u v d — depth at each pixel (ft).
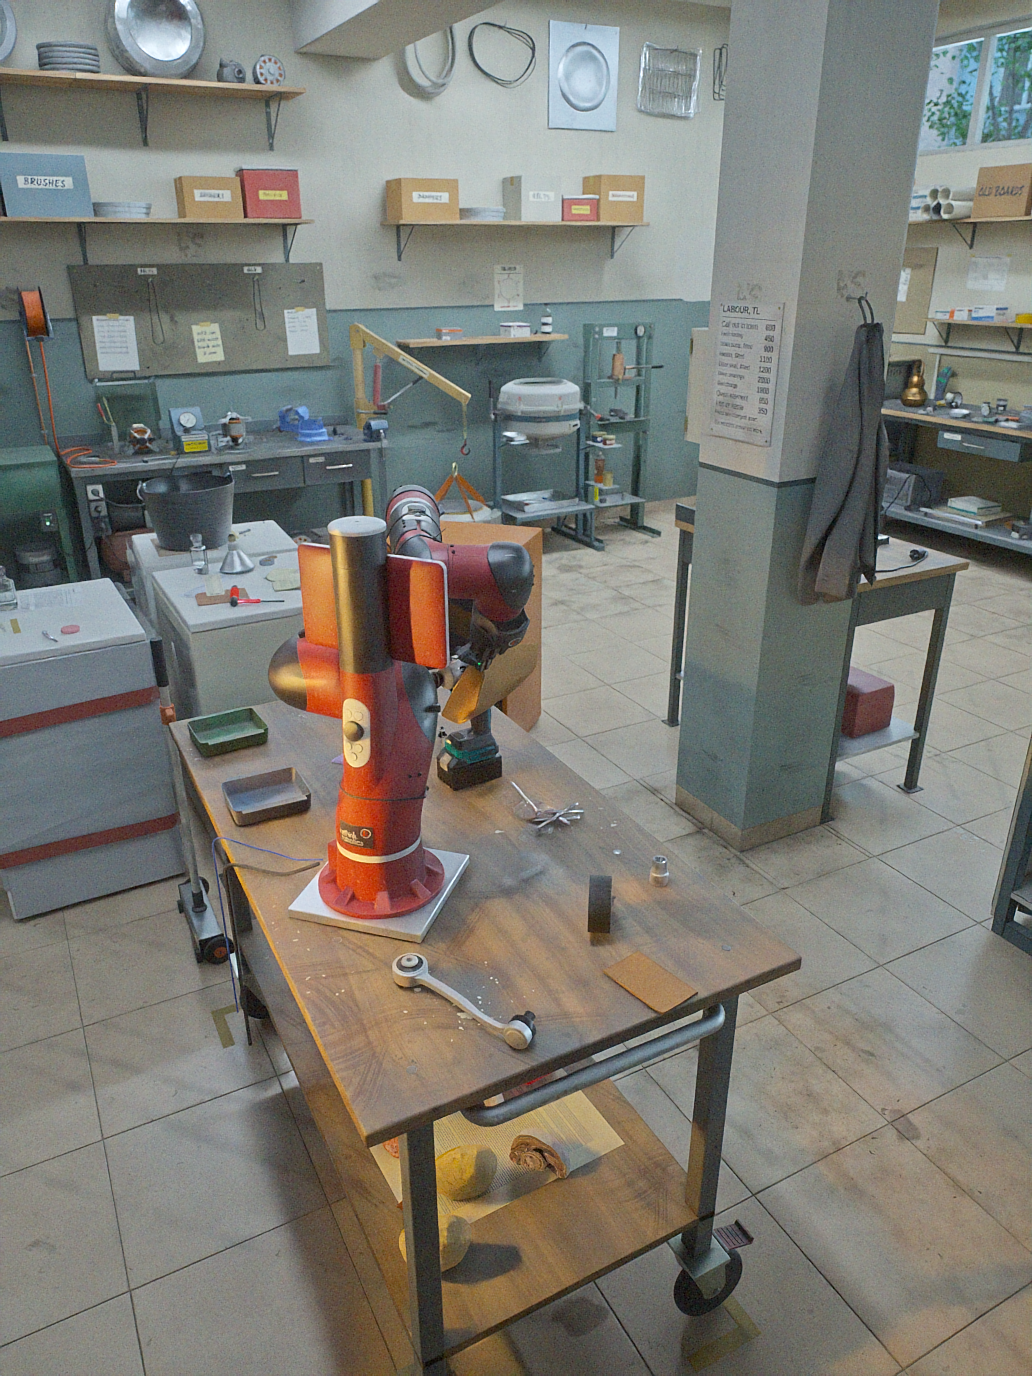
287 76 17.591
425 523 5.358
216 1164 7.094
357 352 19.512
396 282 19.793
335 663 5.077
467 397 19.379
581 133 20.473
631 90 20.644
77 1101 7.635
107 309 17.534
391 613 4.714
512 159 19.997
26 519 18.186
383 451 18.185
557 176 19.648
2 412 17.391
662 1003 4.528
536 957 4.861
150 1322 6.047
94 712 9.245
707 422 9.811
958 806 11.587
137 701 9.414
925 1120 7.405
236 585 10.138
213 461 17.088
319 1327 6.010
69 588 10.451
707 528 10.135
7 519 18.038
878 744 11.363
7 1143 7.279
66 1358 5.852
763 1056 8.008
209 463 17.069
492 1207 5.650
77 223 16.785
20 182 15.602
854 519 8.920
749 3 8.282
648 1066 7.930
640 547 21.900
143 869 10.100
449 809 6.165
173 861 10.238
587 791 6.358
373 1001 4.583
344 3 15.112
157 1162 7.114
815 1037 8.197
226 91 16.662
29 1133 7.360
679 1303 5.896
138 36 16.278
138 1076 7.863
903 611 10.674
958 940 9.336
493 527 12.828
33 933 9.539
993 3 19.694
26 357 17.262
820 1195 6.824
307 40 16.779
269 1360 5.833
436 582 4.542
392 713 4.869
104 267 17.281
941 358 22.320
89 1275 6.328
